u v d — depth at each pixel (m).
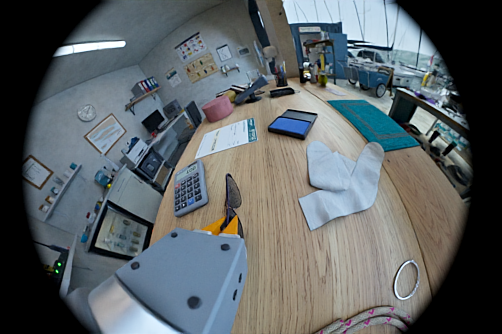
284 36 0.457
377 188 0.126
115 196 0.816
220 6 0.648
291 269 0.119
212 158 0.326
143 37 0.596
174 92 1.995
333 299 0.068
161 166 1.677
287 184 0.206
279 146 0.271
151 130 1.673
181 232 0.081
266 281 0.118
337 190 0.153
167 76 1.642
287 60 0.619
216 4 0.602
